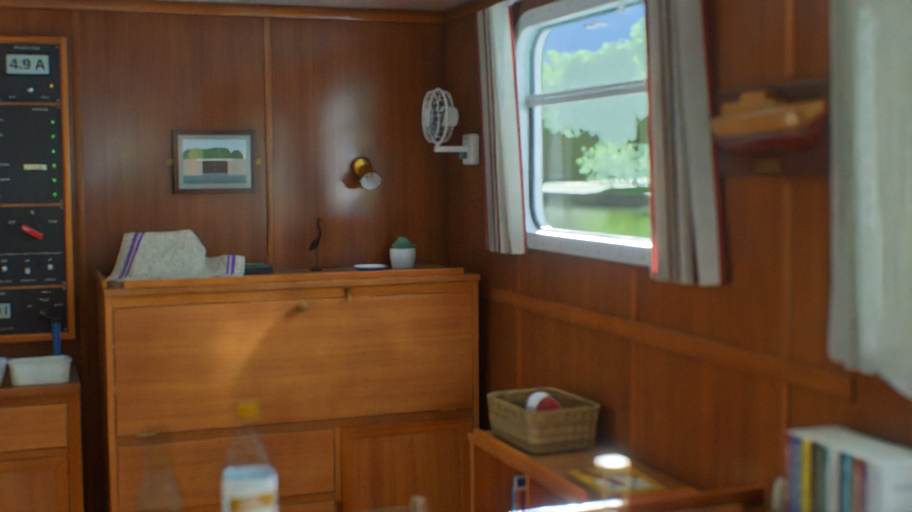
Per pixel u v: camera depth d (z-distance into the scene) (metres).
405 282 3.456
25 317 3.428
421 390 3.507
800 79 2.117
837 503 1.868
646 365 2.687
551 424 2.790
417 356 3.495
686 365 2.521
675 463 2.578
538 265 3.242
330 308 3.391
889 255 1.842
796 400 2.159
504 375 3.503
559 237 3.096
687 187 2.405
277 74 3.714
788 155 2.135
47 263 3.437
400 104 3.863
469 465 3.578
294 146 3.749
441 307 3.511
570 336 3.063
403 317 3.471
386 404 3.471
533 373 3.298
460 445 3.567
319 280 3.366
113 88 3.542
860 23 1.855
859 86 1.864
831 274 2.053
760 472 2.274
